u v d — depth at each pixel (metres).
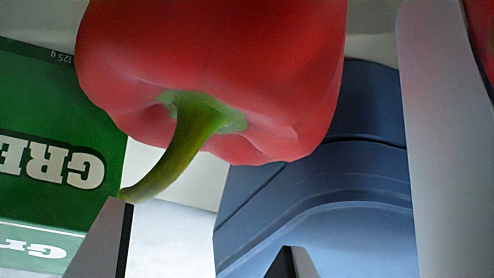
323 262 0.247
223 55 0.142
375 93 0.233
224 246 0.286
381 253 0.234
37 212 0.216
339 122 0.222
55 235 0.223
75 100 0.242
